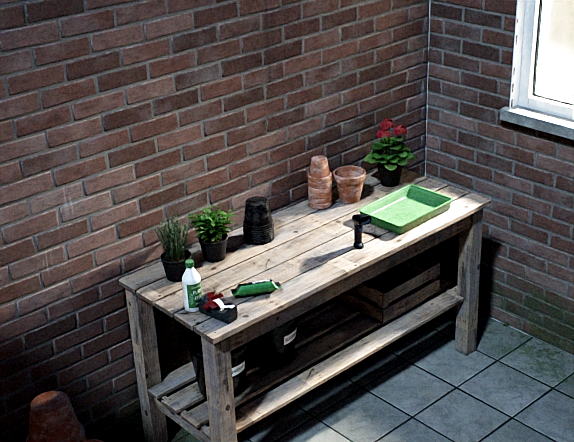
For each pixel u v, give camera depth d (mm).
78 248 3645
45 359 3705
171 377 4047
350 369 4598
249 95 3993
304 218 4231
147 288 3728
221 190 4046
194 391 3952
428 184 4509
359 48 4354
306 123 4273
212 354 3468
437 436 4132
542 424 4182
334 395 4418
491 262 4835
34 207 3463
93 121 3518
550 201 4439
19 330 3581
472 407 4304
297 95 4180
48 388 3756
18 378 3646
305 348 4201
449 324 4920
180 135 3810
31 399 3717
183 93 3756
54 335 3694
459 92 4630
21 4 3198
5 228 3410
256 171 4155
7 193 3371
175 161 3834
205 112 3861
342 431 4184
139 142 3688
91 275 3725
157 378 3999
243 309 3560
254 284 3624
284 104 4147
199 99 3822
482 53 4450
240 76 3929
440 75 4683
